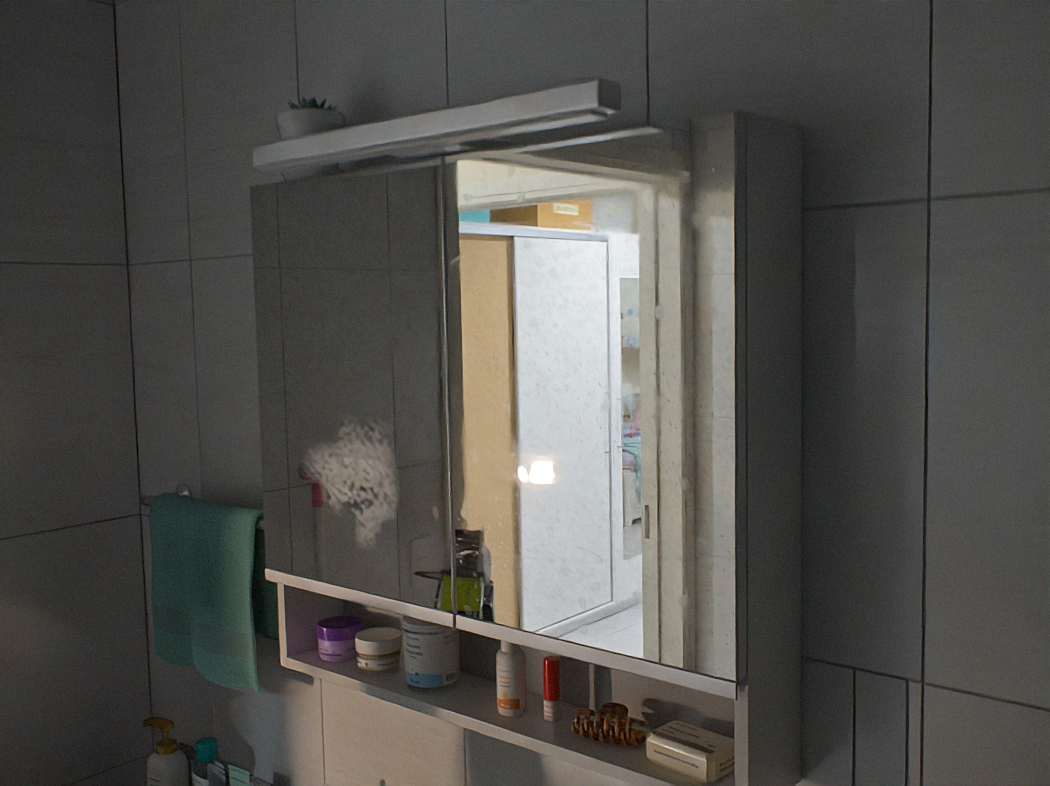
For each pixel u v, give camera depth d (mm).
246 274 1614
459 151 1126
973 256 914
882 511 986
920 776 984
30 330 1715
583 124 1175
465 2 1276
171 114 1714
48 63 1720
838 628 1024
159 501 1679
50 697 1765
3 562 1696
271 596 1558
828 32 983
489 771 1355
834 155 989
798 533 1032
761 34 1027
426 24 1322
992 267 905
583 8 1163
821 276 1007
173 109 1709
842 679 1026
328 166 1351
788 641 1025
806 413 1028
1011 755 927
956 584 946
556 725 1177
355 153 1136
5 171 1674
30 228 1708
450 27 1295
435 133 1052
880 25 951
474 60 1274
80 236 1773
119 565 1852
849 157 979
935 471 951
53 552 1759
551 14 1192
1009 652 921
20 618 1721
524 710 1211
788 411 1004
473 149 1114
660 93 1107
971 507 932
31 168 1705
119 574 1853
